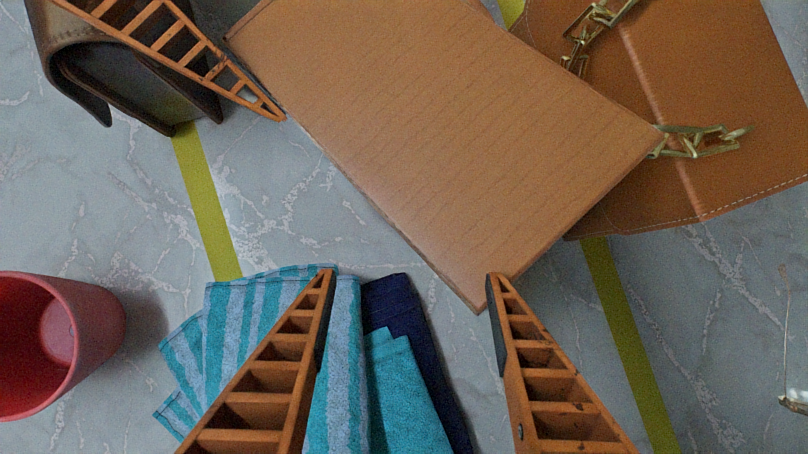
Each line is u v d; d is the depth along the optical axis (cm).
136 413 42.6
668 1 28.9
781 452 45.5
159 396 42.8
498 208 18.5
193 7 45.7
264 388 13.8
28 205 43.4
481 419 44.2
